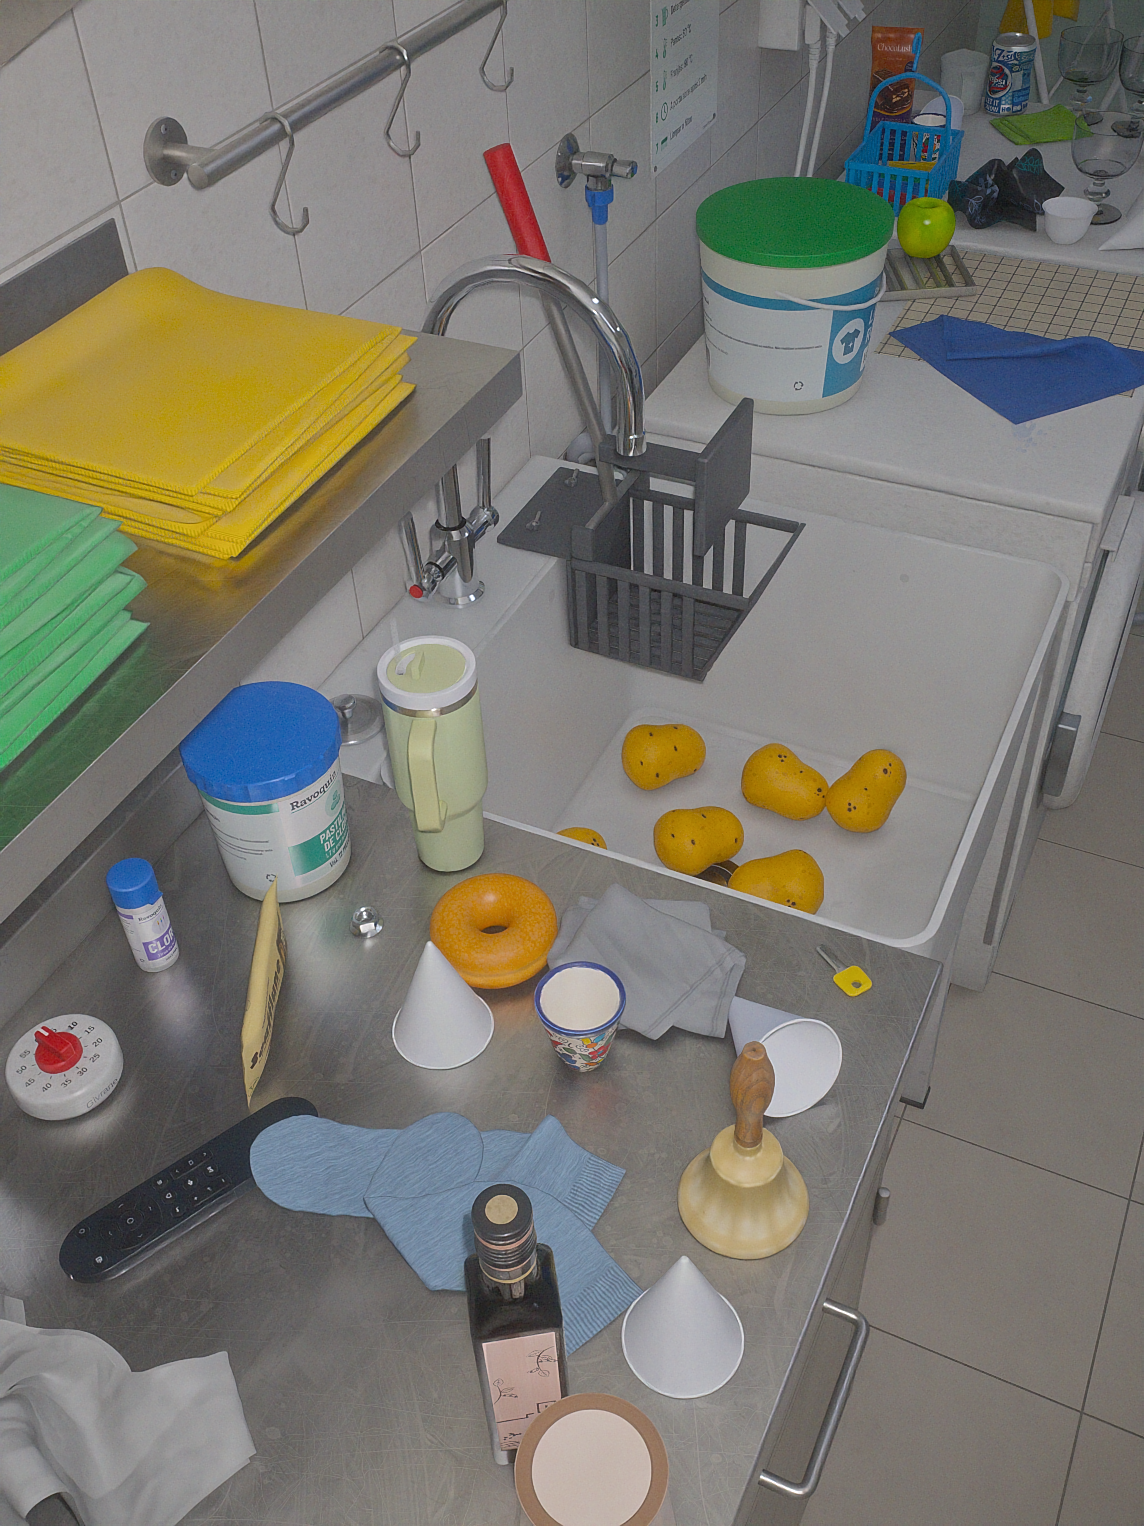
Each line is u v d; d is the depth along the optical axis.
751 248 1.612
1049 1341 1.773
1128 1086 2.034
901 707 1.625
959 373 1.802
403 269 1.310
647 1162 0.951
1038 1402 1.719
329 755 1.066
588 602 1.563
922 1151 1.971
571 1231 0.912
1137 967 2.187
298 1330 0.876
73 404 0.784
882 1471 1.669
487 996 1.056
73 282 0.945
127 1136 0.981
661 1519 0.726
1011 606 1.493
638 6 1.600
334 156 1.173
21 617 0.624
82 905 1.098
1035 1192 1.920
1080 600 1.683
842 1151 0.951
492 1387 0.747
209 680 0.688
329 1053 1.025
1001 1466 1.668
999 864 1.961
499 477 1.599
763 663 1.674
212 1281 0.902
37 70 0.882
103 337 0.836
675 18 1.690
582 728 1.653
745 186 1.741
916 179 2.208
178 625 0.697
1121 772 2.497
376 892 1.136
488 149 1.324
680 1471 0.807
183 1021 1.050
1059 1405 1.716
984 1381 1.740
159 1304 0.892
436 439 0.824
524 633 1.462
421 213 1.313
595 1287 0.886
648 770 1.644
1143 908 2.271
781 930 1.091
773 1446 1.020
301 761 1.049
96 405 0.783
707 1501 0.795
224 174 0.971
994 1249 1.863
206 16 1.000
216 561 0.735
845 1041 1.015
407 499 0.812
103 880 1.113
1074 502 1.587
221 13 1.012
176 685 0.666
